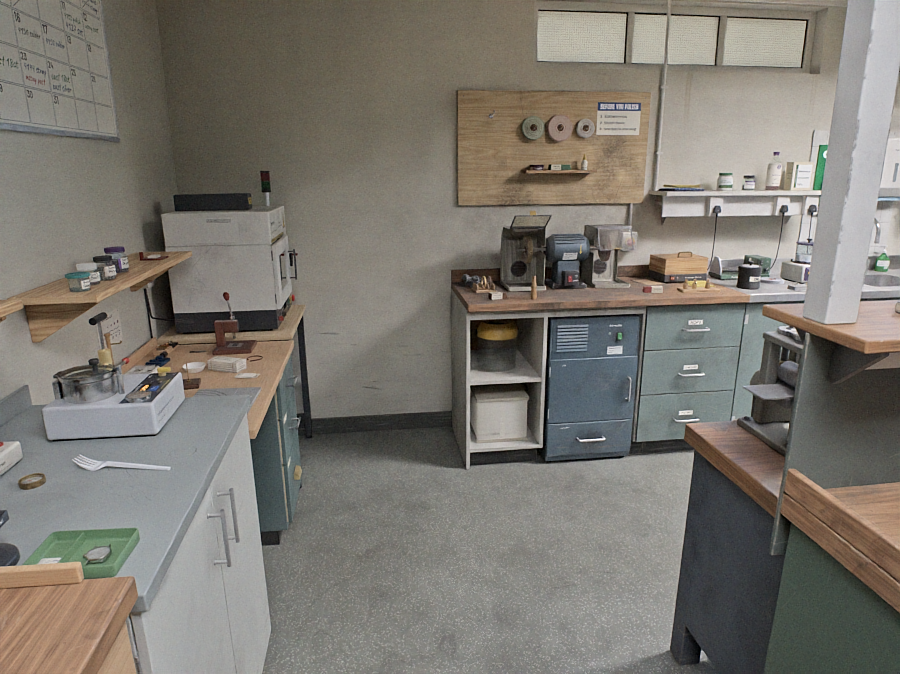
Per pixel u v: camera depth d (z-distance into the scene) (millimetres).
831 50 3367
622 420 3173
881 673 910
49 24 1867
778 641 1157
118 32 2434
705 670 1869
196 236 2640
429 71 3135
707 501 1692
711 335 3103
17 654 732
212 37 2964
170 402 1558
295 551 2486
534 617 2108
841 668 993
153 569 972
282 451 2436
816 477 1114
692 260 3346
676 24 3327
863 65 890
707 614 1711
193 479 1259
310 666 1902
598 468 3157
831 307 987
